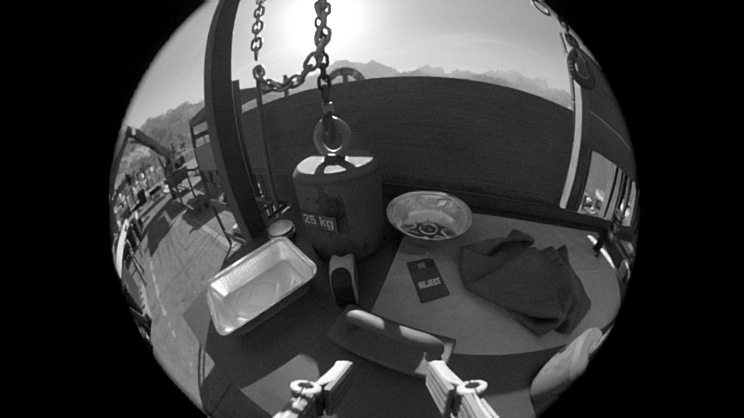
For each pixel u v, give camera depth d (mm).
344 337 195
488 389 124
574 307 141
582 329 110
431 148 524
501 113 392
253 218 438
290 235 423
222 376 505
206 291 229
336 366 104
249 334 215
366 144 588
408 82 446
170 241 1649
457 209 433
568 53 61
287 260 368
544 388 59
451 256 351
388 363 164
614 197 304
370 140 577
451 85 409
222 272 277
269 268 348
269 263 349
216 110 270
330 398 63
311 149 667
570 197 388
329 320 256
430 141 515
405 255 366
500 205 455
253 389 129
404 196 478
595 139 265
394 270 337
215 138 302
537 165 411
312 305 279
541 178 421
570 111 268
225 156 329
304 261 315
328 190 278
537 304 185
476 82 377
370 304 280
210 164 1043
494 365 154
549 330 145
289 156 720
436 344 143
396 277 323
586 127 252
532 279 235
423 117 486
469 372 158
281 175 806
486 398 112
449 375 78
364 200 307
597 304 121
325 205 291
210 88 237
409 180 600
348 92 515
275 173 799
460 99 421
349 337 195
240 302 266
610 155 229
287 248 357
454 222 435
